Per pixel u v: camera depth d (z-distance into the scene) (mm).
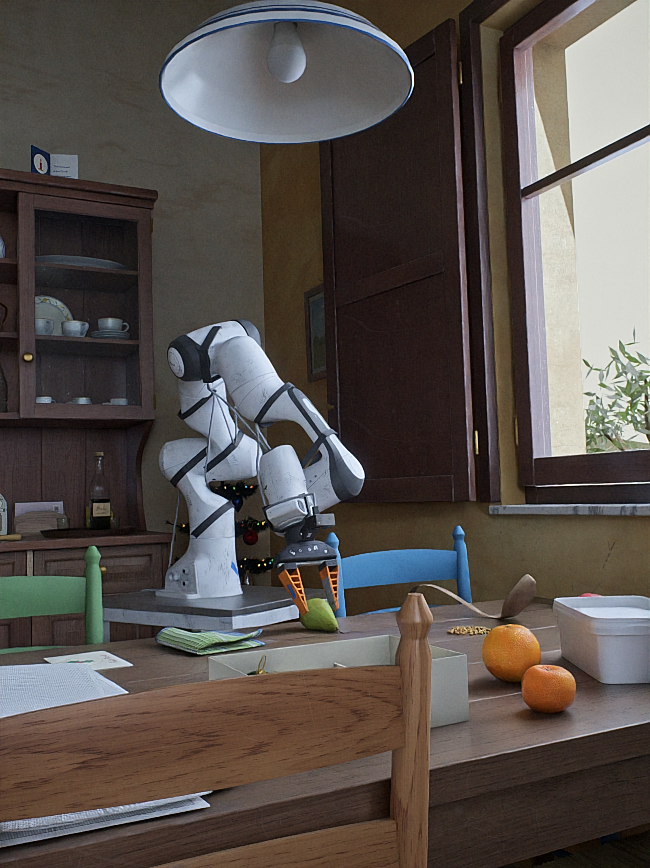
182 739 578
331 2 2978
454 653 940
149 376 2925
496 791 871
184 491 2032
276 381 1750
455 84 2194
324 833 640
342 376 2575
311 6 1086
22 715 549
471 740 845
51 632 2570
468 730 880
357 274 2520
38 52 3158
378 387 2430
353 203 2541
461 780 777
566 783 915
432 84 2259
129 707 567
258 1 1102
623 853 1272
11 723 544
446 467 2194
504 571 2125
